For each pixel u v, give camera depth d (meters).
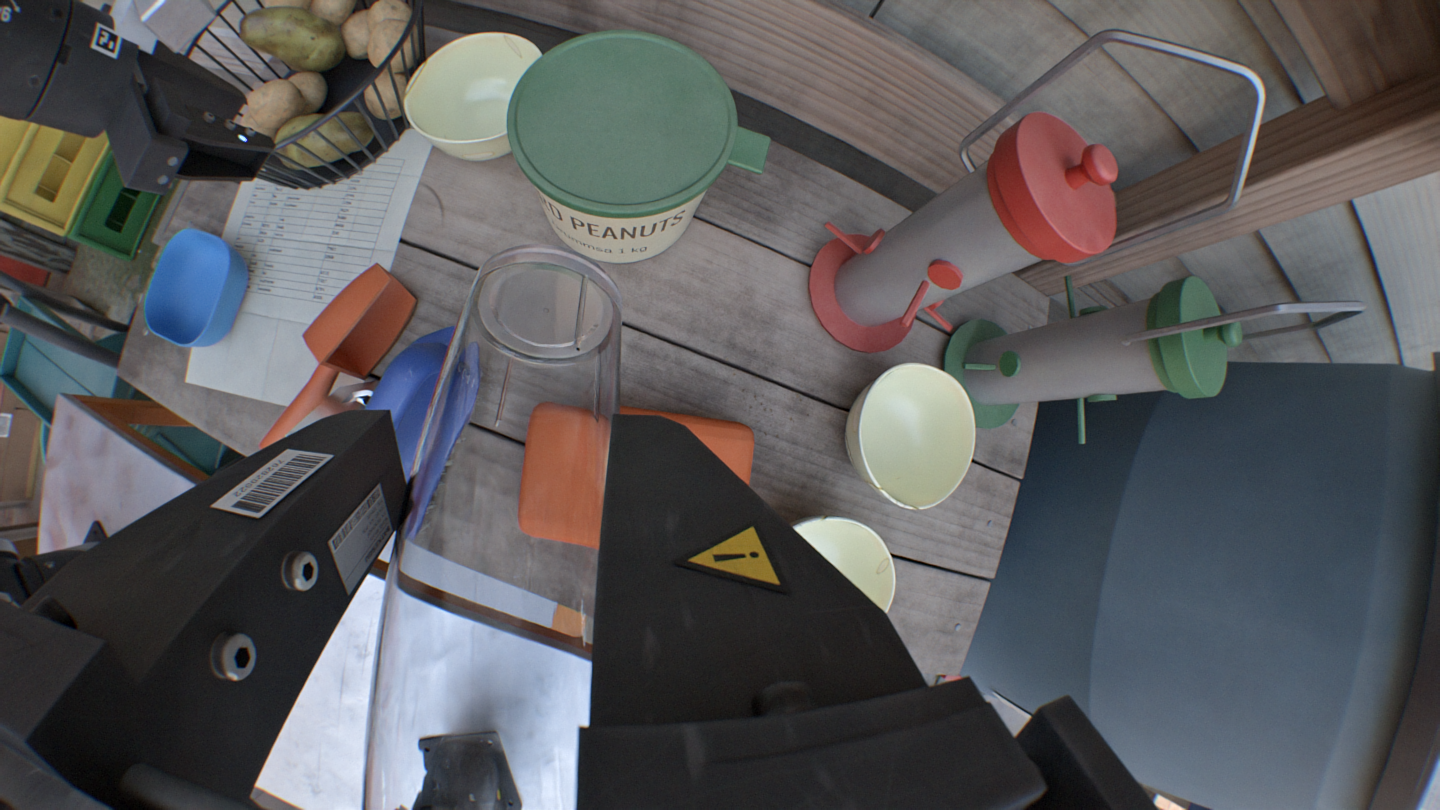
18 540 0.516
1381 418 0.180
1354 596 0.154
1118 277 0.539
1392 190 0.177
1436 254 0.174
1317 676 0.161
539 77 0.262
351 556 0.068
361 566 0.071
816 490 0.406
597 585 0.051
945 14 0.316
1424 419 0.146
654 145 0.276
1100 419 0.476
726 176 0.413
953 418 0.392
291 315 0.310
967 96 0.328
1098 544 0.386
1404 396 0.170
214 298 0.284
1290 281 0.352
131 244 0.801
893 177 0.562
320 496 0.061
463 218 0.355
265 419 0.298
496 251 0.360
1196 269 0.439
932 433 0.412
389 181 0.339
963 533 0.440
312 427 0.075
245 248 0.299
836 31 0.315
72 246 0.720
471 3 0.361
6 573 0.112
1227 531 0.271
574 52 0.269
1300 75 0.175
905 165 0.444
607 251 0.348
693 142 0.283
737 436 0.343
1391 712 0.101
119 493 0.243
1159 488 0.349
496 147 0.320
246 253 0.300
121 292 0.811
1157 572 0.318
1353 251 0.261
